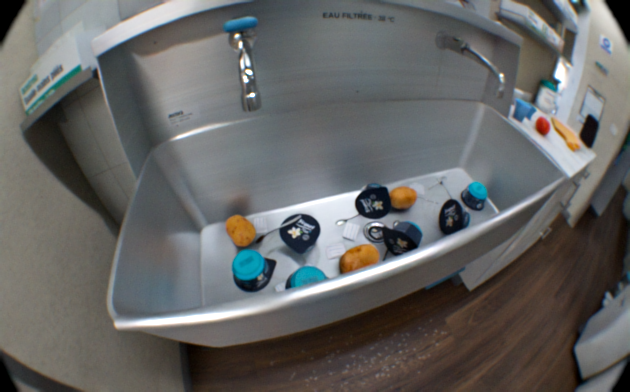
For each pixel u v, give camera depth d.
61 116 0.328
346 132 0.627
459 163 0.838
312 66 0.491
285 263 0.598
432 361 0.861
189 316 0.221
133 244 0.326
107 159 0.504
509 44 0.455
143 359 0.552
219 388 0.798
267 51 0.438
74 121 0.376
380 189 0.621
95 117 0.409
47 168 0.311
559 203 0.683
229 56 0.420
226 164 0.584
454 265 0.460
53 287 0.272
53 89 0.205
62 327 0.254
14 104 0.135
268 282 0.560
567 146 0.532
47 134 0.301
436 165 0.807
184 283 0.468
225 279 0.564
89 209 0.508
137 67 0.350
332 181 0.717
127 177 0.572
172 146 0.505
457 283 1.099
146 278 0.334
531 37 0.546
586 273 0.927
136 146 0.403
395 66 0.537
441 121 0.689
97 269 0.490
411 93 0.609
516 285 1.052
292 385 0.835
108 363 0.370
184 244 0.534
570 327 0.710
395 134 0.674
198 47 0.381
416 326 0.998
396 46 0.495
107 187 0.561
